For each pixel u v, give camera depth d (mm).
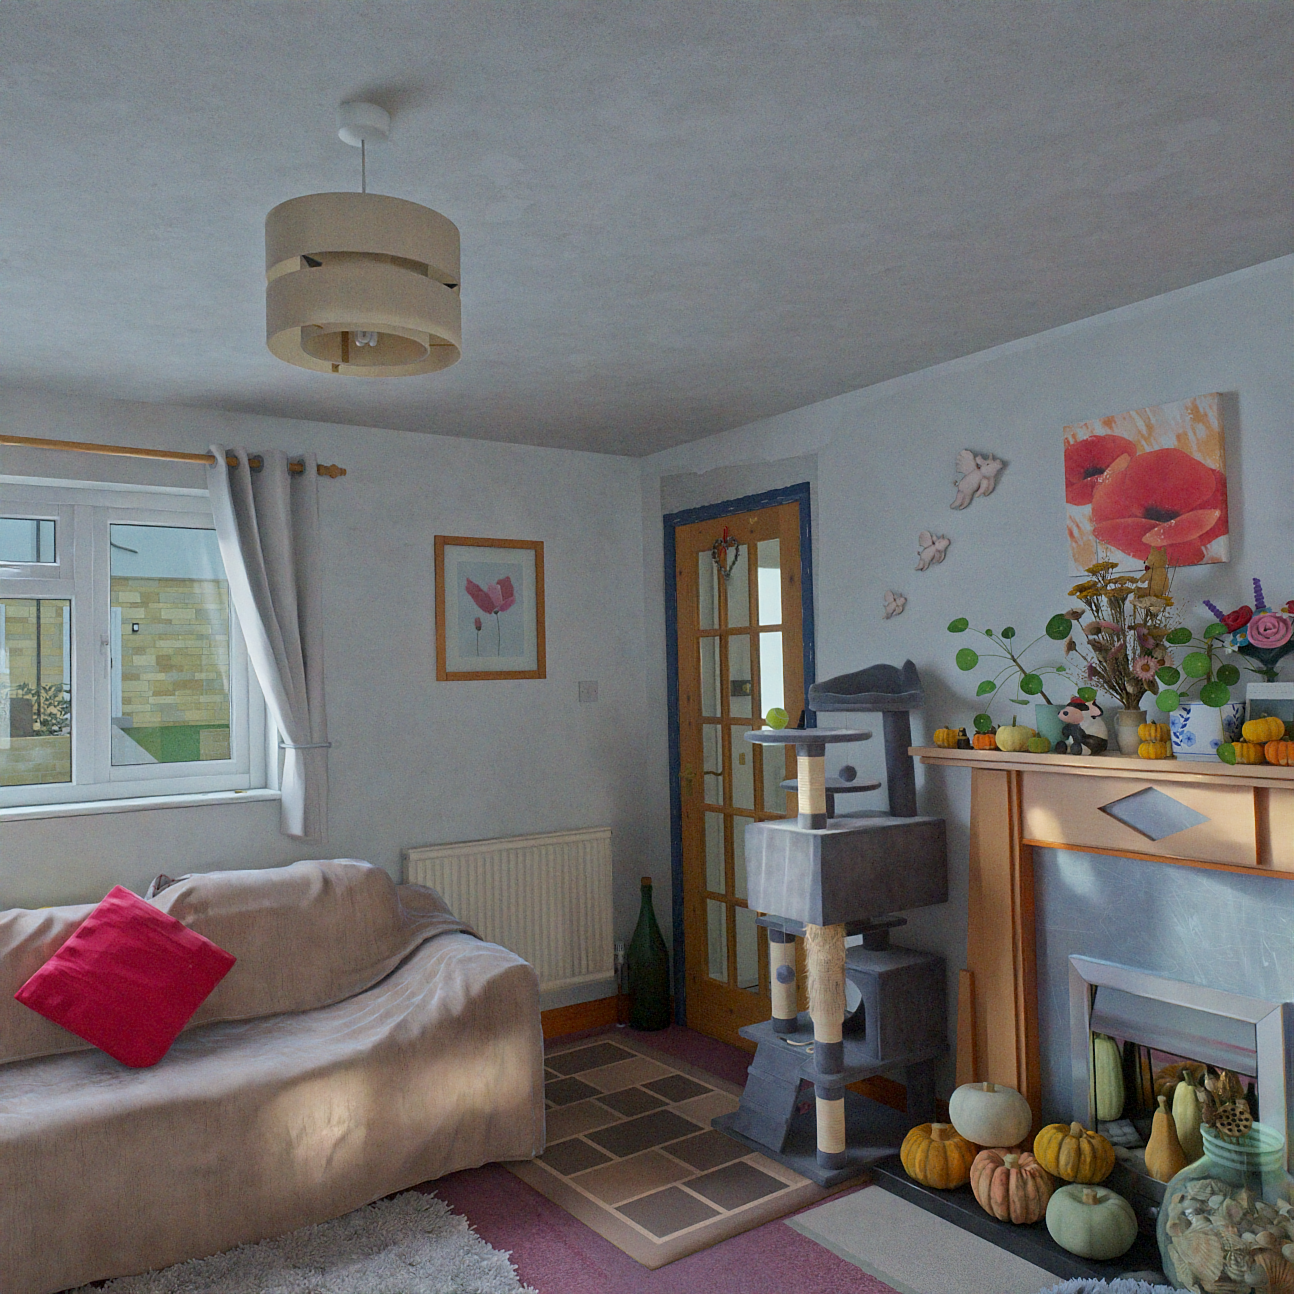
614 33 1572
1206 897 2562
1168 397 2718
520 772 4256
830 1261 2602
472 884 4027
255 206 2114
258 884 3316
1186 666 2488
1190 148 1962
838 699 3156
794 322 2887
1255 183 2111
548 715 4335
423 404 3658
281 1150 2746
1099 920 2789
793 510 3849
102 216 2144
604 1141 3286
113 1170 2540
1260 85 1753
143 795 3626
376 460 3978
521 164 1966
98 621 3589
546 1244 2709
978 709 3192
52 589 3501
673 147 1915
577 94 1734
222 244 2293
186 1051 2943
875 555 3527
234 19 1519
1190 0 1524
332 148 1892
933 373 3330
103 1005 2832
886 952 3319
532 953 4164
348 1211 2832
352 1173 2848
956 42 1613
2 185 2003
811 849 2997
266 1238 2724
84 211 2120
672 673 4419
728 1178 3027
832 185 2079
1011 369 3099
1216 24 1583
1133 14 1554
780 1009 3359
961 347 3145
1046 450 3005
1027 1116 2794
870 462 3545
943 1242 2680
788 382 3483
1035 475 3034
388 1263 2581
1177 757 2505
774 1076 3207
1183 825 2564
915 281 2603
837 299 2716
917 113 1817
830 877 2976
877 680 3409
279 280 1661
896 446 3454
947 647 3286
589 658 4452
